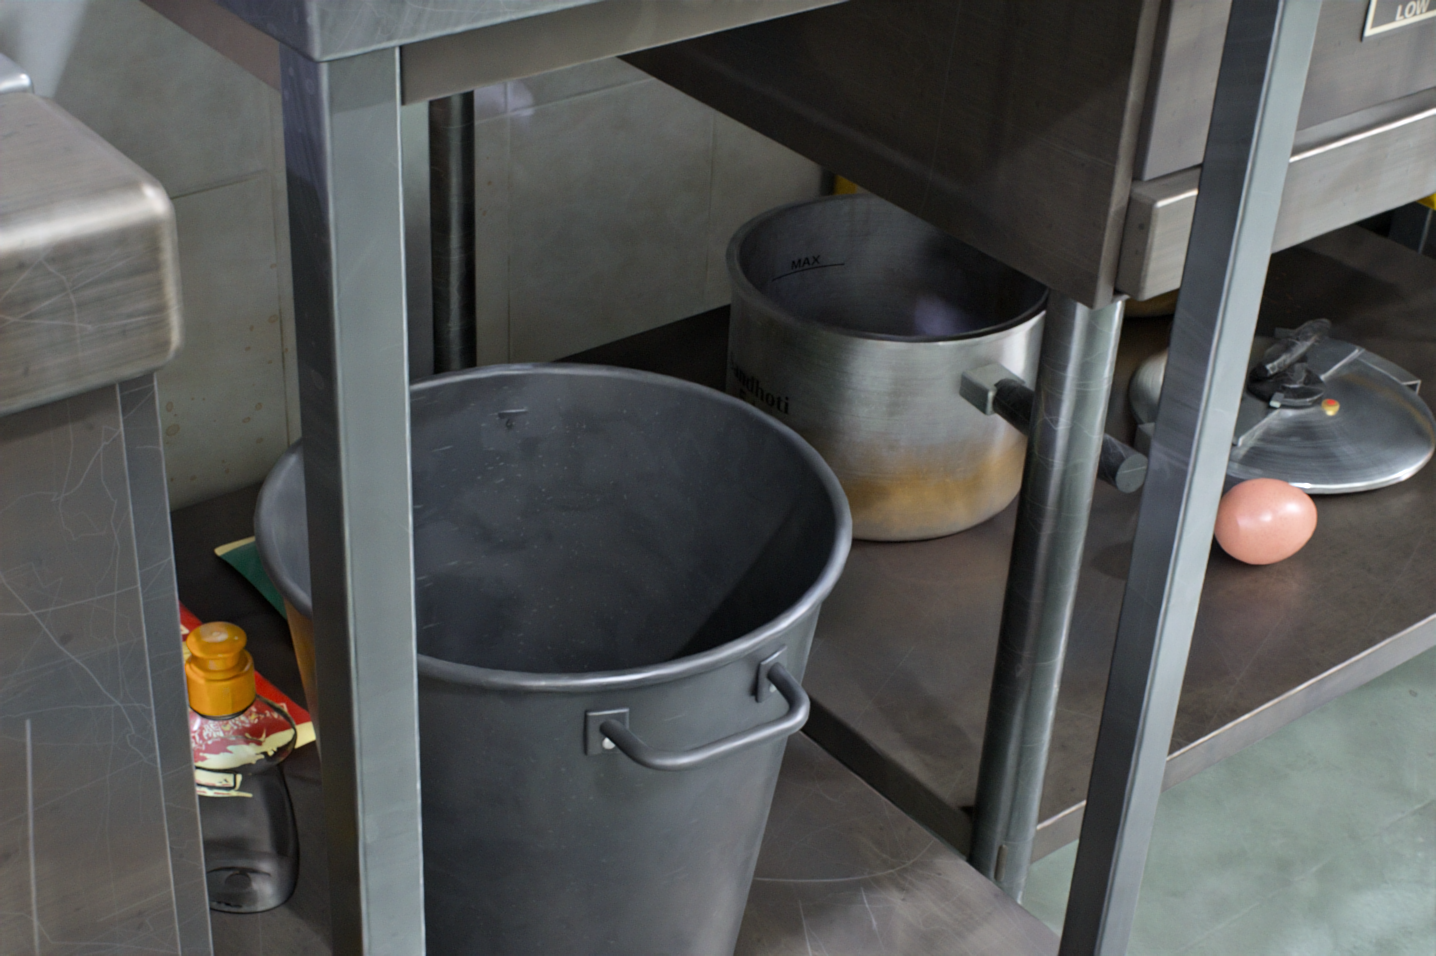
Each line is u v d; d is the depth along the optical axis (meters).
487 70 0.614
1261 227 0.881
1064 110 1.028
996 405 1.459
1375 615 1.502
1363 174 1.117
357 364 0.630
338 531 0.659
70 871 0.568
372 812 0.719
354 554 0.663
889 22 1.104
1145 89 0.999
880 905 1.154
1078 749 1.366
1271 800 1.661
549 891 0.966
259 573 1.358
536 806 0.931
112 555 0.531
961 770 1.344
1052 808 1.318
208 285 1.583
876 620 1.472
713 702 0.923
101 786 0.562
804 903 1.153
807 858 1.182
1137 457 1.369
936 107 1.096
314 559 0.679
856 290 1.679
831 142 1.168
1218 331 0.899
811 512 1.028
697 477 1.094
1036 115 1.043
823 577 0.945
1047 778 1.341
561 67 0.630
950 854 1.190
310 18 0.539
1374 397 1.701
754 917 1.142
